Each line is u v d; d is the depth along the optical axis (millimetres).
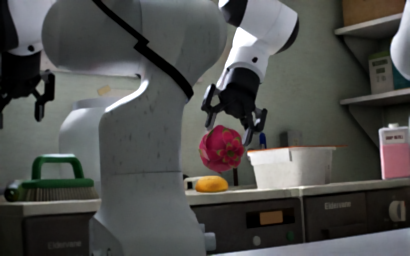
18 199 1322
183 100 919
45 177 1905
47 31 874
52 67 1950
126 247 784
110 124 879
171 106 895
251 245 1440
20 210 1107
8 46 1042
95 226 881
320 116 2766
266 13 1457
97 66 894
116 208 847
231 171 2398
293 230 1534
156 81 888
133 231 799
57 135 1949
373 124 2967
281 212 1513
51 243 1124
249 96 1481
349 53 2954
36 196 1220
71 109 1992
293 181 1749
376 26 2770
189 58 907
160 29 893
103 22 862
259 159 1807
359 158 2913
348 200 1683
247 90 1470
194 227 829
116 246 805
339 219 1650
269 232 1482
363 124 2917
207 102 1423
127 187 859
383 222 1775
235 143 1380
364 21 2782
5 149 1829
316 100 2761
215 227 1379
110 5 856
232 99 1449
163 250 786
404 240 1182
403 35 1181
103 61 889
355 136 2911
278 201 1514
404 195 1857
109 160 877
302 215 1577
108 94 2086
